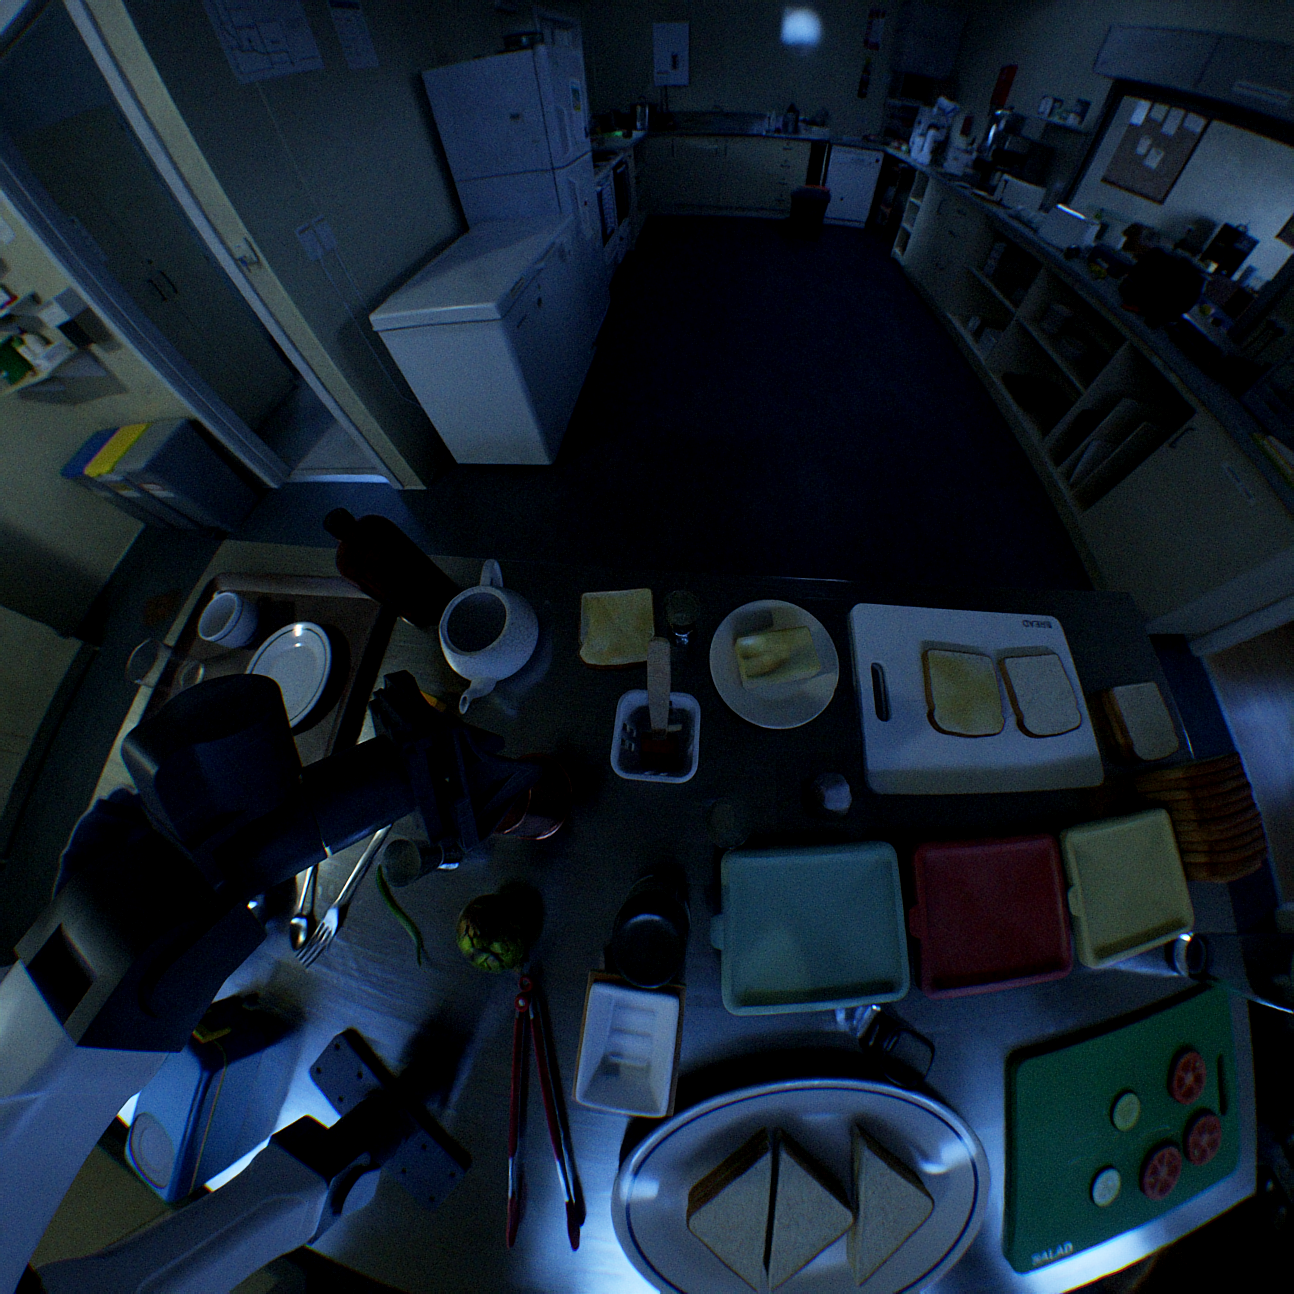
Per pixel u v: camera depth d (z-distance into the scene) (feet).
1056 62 5.439
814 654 1.531
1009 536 5.558
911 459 6.432
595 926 1.158
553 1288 0.480
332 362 4.077
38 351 3.053
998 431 6.909
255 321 7.921
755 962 0.964
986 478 6.218
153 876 0.345
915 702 1.524
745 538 5.565
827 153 11.994
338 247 3.792
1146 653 1.608
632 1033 0.930
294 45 2.380
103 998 0.195
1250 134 5.048
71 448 4.372
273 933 1.031
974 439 6.756
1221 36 2.105
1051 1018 0.884
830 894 1.058
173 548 5.576
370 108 3.606
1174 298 3.758
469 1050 0.913
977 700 1.473
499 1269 0.501
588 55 10.143
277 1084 0.737
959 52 8.487
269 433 7.246
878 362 8.059
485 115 4.618
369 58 3.291
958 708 1.464
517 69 4.136
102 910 0.262
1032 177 6.744
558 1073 0.896
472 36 4.925
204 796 0.396
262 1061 0.770
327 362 4.084
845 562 5.339
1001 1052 0.853
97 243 3.435
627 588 1.871
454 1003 0.993
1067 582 5.099
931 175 8.579
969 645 1.647
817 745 1.485
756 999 0.902
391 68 3.668
